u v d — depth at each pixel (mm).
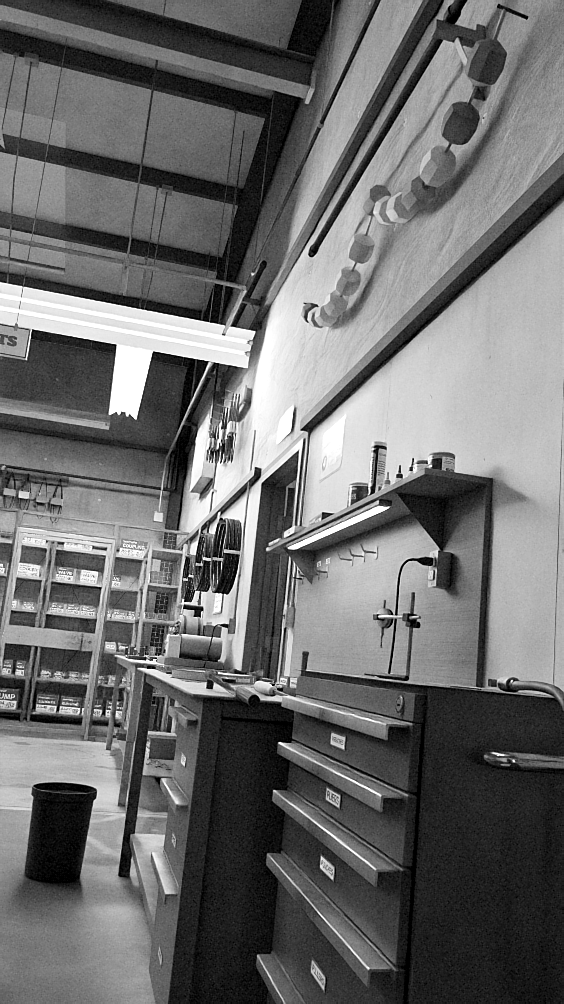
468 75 2491
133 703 5272
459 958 1121
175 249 8787
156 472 11037
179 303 9845
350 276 3665
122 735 7274
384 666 2746
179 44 4577
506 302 2285
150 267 5281
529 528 1987
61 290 9571
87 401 10959
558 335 1984
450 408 2562
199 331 6210
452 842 1146
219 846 1940
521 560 2002
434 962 1112
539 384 2040
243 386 6945
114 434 10974
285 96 6144
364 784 1250
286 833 1730
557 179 1999
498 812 1169
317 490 4018
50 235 8483
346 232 4232
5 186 8167
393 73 3639
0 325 5363
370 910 1226
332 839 1337
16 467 10277
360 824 1317
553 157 2147
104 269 9276
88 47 6432
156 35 4552
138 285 9537
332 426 3915
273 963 1649
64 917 2975
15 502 10517
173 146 7388
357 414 3538
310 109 5763
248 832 1962
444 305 2744
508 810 1174
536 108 2283
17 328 5387
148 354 7076
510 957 1138
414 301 3071
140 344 6186
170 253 8765
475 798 1165
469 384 2448
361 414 3481
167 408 11213
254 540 5376
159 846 3434
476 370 2414
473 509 2258
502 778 1179
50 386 10873
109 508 10807
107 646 10149
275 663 5226
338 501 3632
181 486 10828
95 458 10869
